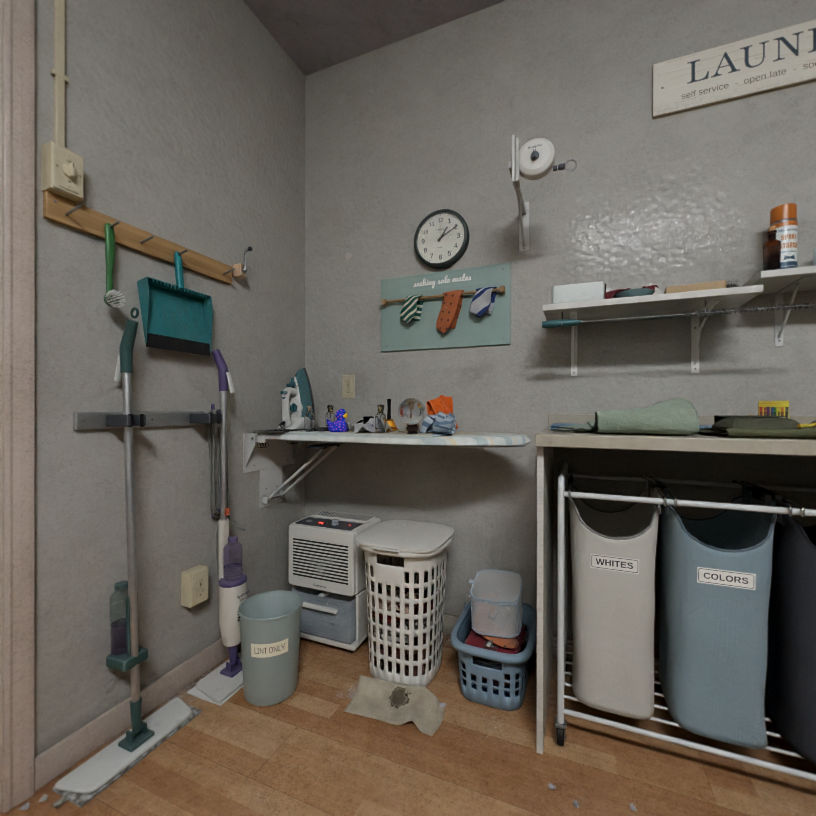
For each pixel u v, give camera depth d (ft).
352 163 6.551
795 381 4.439
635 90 5.023
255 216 5.849
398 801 3.387
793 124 4.444
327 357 6.735
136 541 4.285
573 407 5.296
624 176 5.069
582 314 4.676
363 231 6.476
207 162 5.093
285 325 6.451
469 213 5.820
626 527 4.746
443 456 5.971
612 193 5.121
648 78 4.969
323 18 5.883
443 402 5.490
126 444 3.931
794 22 4.440
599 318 4.880
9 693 3.304
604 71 5.154
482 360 5.750
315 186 6.823
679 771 3.672
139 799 3.400
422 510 6.097
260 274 5.943
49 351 3.578
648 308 4.394
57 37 3.590
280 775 3.625
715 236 4.713
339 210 6.645
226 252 5.370
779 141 4.490
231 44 5.440
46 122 3.555
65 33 3.685
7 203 3.289
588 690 3.991
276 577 6.271
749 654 3.491
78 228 3.736
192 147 4.895
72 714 3.747
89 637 3.876
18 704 3.354
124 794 3.444
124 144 4.164
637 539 3.780
